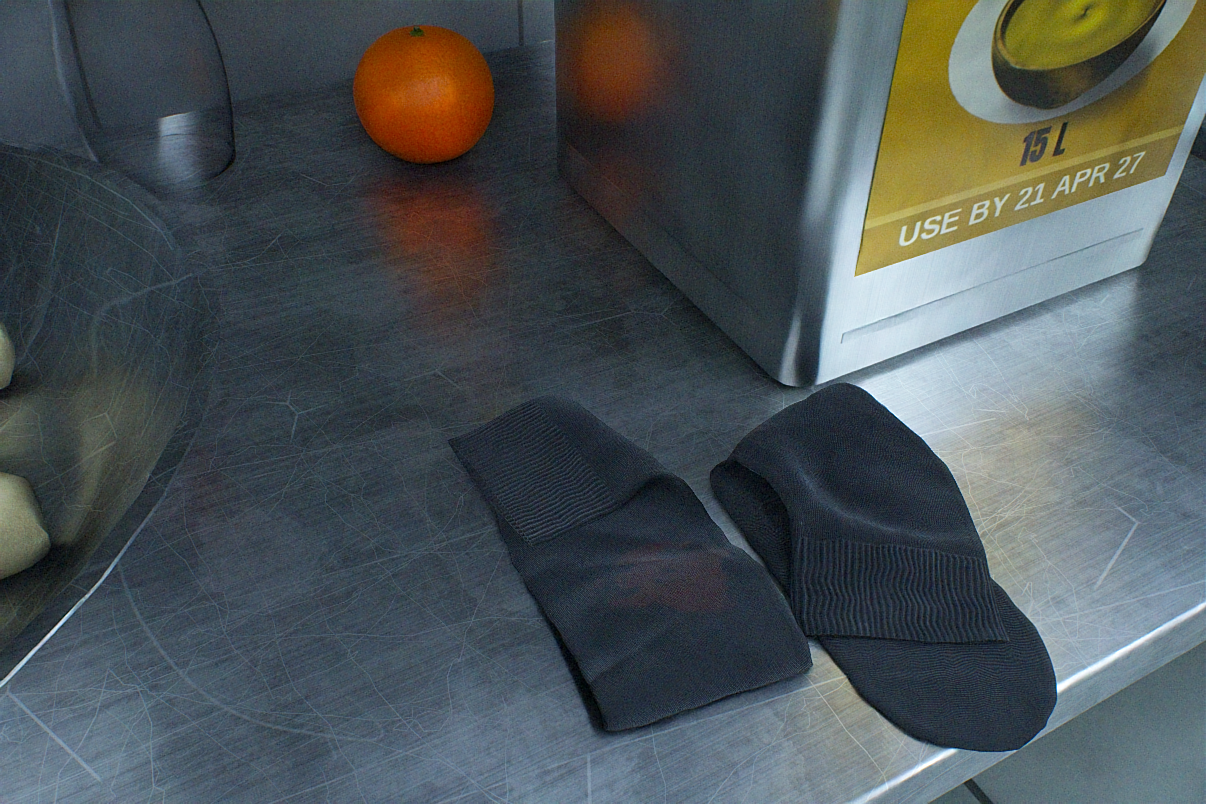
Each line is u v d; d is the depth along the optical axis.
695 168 0.469
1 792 0.316
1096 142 0.459
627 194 0.535
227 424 0.443
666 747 0.331
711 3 0.419
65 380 0.454
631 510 0.406
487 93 0.593
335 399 0.457
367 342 0.488
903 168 0.406
